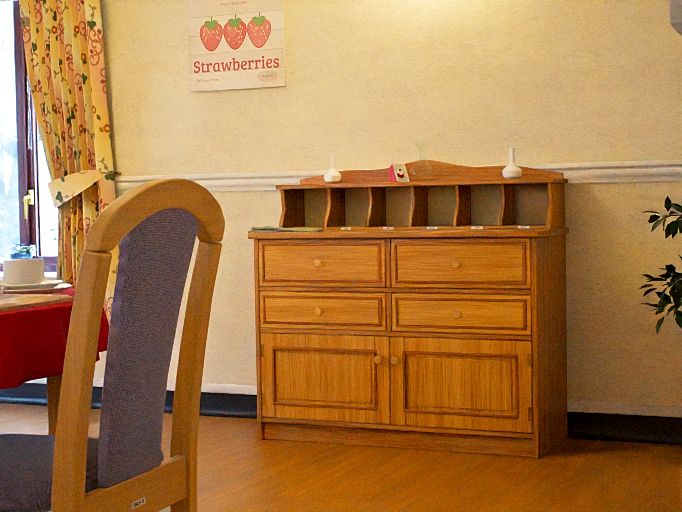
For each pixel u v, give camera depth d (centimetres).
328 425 478.6
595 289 478.7
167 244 216.2
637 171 467.9
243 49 534.4
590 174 475.2
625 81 470.2
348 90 517.2
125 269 206.4
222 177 541.0
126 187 561.9
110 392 210.4
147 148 558.8
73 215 563.3
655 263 468.9
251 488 407.2
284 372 485.4
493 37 490.6
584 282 480.3
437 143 502.2
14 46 616.9
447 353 456.6
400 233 459.9
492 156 493.0
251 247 539.5
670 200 424.2
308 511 375.4
